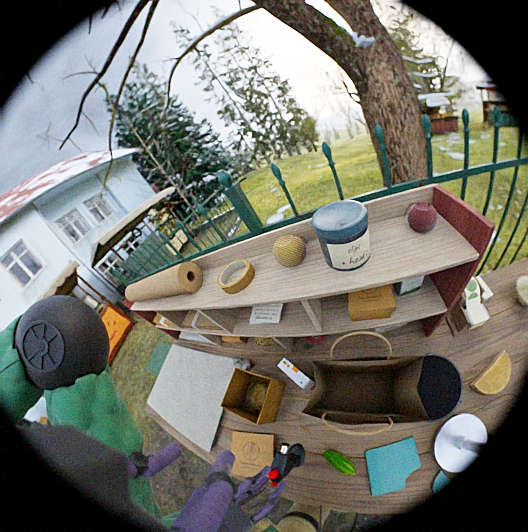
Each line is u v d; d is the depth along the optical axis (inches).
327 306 15.19
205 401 18.34
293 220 24.90
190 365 24.92
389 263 7.94
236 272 15.82
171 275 15.58
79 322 3.39
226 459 2.58
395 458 5.04
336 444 8.98
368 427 8.82
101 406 2.79
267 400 13.15
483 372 4.60
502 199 24.98
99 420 2.37
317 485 6.19
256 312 18.81
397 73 19.26
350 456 7.41
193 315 23.28
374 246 9.42
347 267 9.06
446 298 8.01
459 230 5.73
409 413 5.54
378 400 10.23
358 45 18.45
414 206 7.40
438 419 5.20
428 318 11.12
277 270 12.96
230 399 15.38
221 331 19.86
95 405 2.63
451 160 63.26
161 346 61.94
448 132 134.21
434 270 5.99
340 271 9.65
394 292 12.00
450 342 9.16
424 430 5.48
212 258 18.04
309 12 13.74
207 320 20.86
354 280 8.62
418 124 27.04
